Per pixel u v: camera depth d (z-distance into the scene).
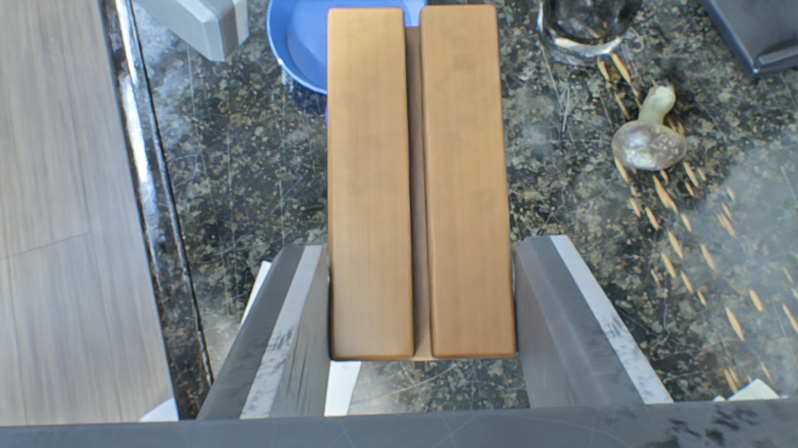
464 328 0.115
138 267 1.315
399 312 0.115
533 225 0.359
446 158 0.121
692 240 0.354
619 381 0.071
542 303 0.093
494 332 0.114
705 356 0.331
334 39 0.125
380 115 0.122
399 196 0.119
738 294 0.343
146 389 1.226
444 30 0.126
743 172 0.368
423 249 0.125
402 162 0.120
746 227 0.356
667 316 0.339
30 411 1.215
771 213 0.359
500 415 0.051
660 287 0.345
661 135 0.342
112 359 1.248
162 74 0.399
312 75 0.392
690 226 0.357
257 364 0.078
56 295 1.296
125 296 1.293
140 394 1.223
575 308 0.088
